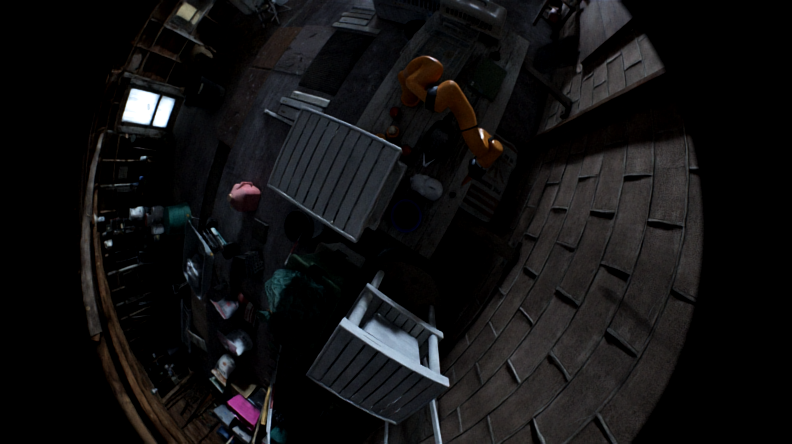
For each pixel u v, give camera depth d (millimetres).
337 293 1273
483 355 1020
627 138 389
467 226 1280
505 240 1573
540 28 1434
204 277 1955
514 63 1033
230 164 2343
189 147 2515
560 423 275
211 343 3001
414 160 1244
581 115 763
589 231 632
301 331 1212
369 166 666
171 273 3075
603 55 459
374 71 1938
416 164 1245
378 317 854
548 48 1281
